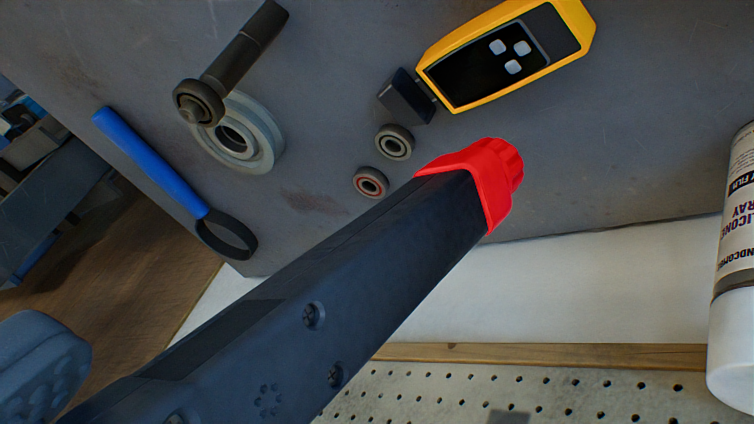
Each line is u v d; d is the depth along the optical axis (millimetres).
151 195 928
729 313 357
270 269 966
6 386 81
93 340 1312
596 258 590
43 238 995
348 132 631
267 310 108
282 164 725
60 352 87
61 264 2021
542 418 478
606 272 570
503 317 613
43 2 667
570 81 478
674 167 503
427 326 675
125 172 902
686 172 502
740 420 390
